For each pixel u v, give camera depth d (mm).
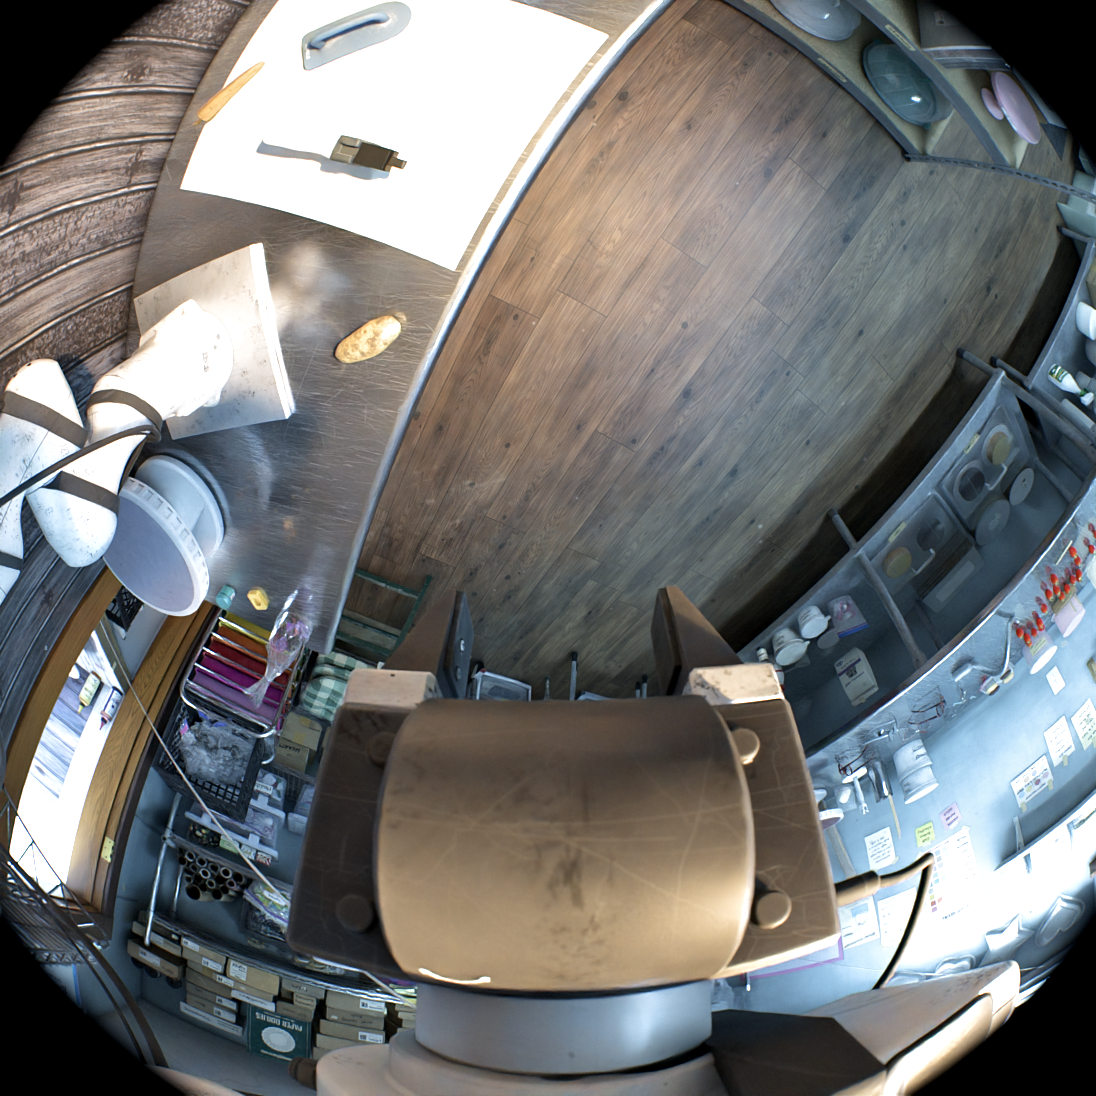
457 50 312
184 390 475
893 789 1562
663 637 120
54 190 148
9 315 196
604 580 2087
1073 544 743
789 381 1471
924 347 1302
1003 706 1192
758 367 1449
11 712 337
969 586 1604
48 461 249
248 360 563
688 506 1829
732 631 2324
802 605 1770
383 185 436
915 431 1543
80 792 773
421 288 533
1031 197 641
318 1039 711
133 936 674
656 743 51
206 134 321
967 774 1220
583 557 2003
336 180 422
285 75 291
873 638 1946
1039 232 744
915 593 1746
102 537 342
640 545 1958
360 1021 873
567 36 301
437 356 607
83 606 623
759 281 1254
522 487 1784
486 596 2159
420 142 401
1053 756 810
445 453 1691
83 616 627
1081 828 457
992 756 1136
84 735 925
